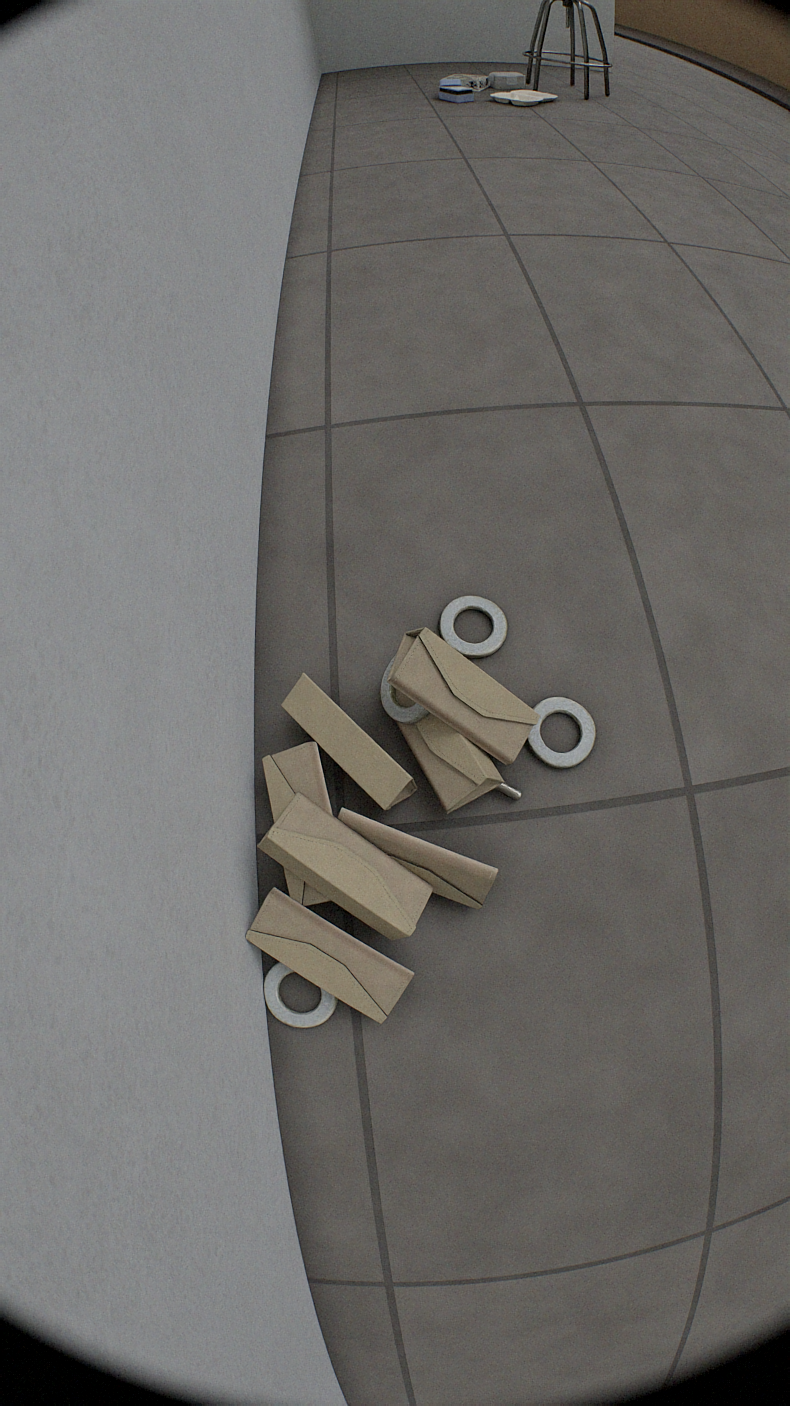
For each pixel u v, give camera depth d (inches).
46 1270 4.65
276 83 36.16
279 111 38.29
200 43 16.10
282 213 40.42
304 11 54.67
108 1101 9.77
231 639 24.44
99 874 12.24
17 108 6.42
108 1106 9.69
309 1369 10.76
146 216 15.38
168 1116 12.00
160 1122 11.51
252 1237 13.47
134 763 14.92
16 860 9.33
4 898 8.70
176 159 17.08
